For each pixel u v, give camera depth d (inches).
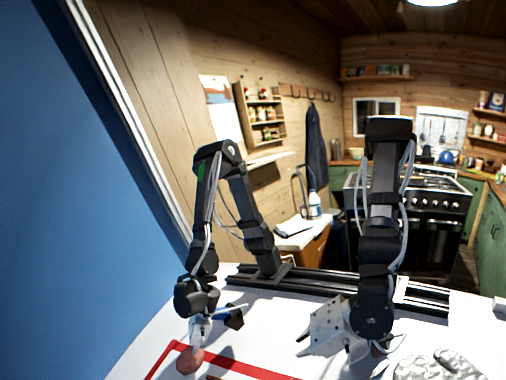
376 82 62.16
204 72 21.56
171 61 14.87
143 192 17.44
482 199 78.94
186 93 19.61
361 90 65.79
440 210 54.61
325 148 71.05
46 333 10.99
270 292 26.96
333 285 25.82
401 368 19.74
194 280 13.97
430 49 47.86
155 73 14.17
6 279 7.18
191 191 30.14
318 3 27.87
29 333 9.50
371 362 21.00
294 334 22.82
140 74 12.76
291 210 70.29
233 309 18.55
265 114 40.58
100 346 17.12
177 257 26.23
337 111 71.18
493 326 24.18
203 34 17.15
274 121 42.14
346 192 49.79
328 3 28.32
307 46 38.66
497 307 25.00
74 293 13.17
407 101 67.36
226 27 19.25
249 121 35.27
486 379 19.08
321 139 65.36
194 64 17.79
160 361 20.10
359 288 10.38
